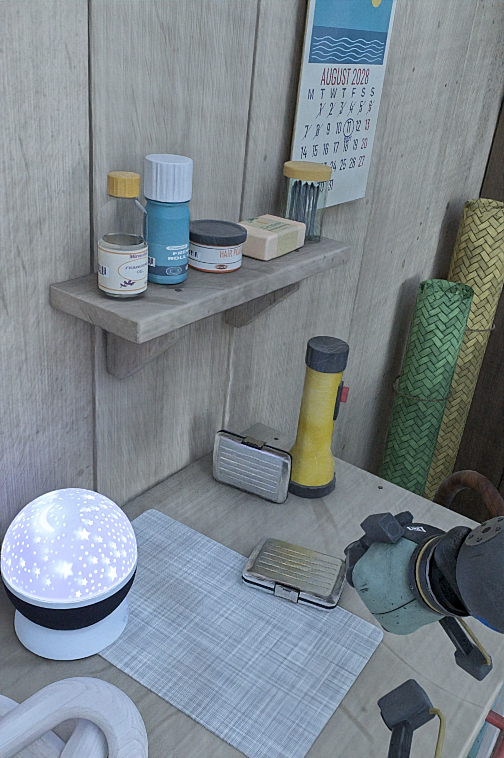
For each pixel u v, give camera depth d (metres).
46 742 0.536
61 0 0.583
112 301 0.646
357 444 1.506
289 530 0.873
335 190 1.014
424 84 1.171
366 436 1.534
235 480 0.930
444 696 0.676
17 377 0.685
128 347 0.741
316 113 0.906
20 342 0.673
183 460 0.976
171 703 0.639
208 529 0.860
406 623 0.550
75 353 0.737
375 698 0.666
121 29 0.642
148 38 0.670
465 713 0.661
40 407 0.723
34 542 0.623
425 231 1.400
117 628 0.693
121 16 0.637
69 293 0.656
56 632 0.663
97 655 0.680
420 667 0.704
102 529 0.641
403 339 1.511
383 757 0.613
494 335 1.665
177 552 0.816
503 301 1.626
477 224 1.385
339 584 0.769
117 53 0.647
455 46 1.217
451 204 1.468
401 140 1.174
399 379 1.453
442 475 1.648
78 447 0.792
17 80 0.576
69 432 0.771
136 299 0.656
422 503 0.949
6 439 0.701
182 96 0.733
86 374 0.761
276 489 0.905
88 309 0.646
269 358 1.073
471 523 0.920
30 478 0.747
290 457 0.886
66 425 0.764
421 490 1.527
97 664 0.671
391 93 1.093
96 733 0.525
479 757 1.260
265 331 1.035
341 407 1.364
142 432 0.878
